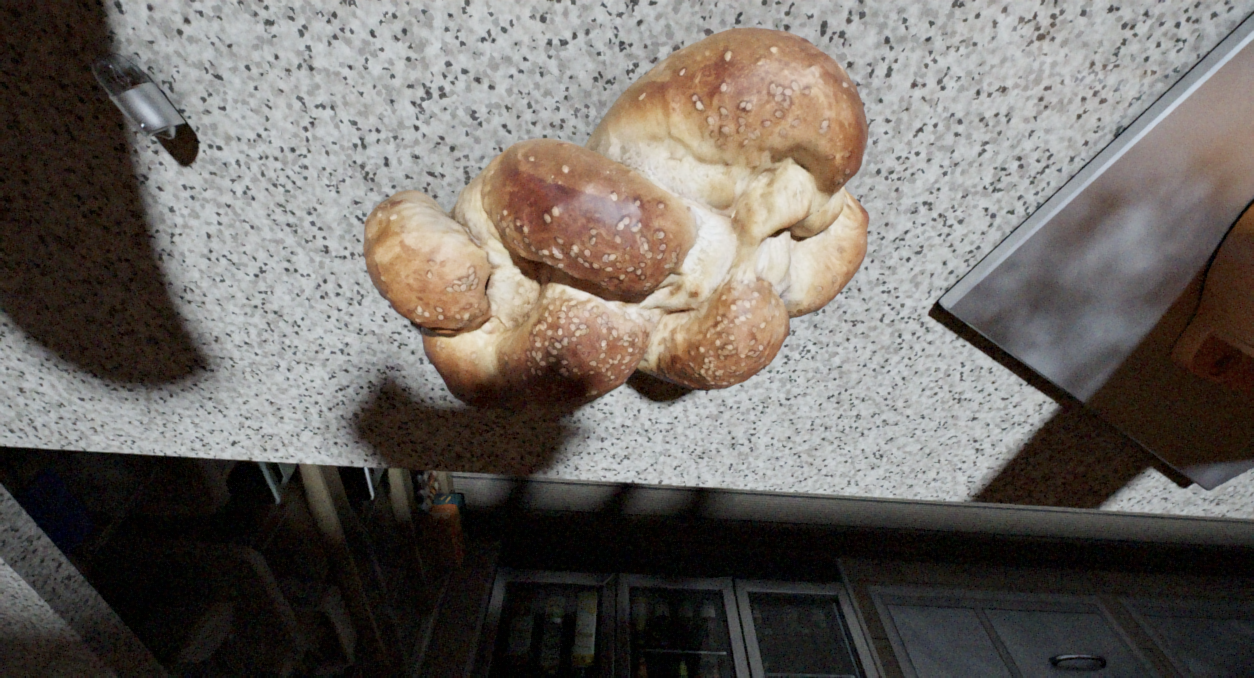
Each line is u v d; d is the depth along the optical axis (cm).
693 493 176.8
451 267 18.1
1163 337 26.4
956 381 29.1
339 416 29.9
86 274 24.5
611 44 19.5
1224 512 36.3
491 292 20.1
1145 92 20.7
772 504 181.0
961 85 20.5
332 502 91.3
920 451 32.3
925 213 23.5
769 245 19.0
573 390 19.8
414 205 18.7
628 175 16.5
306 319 26.1
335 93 20.3
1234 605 199.7
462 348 21.1
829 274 20.6
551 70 20.0
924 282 25.5
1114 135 21.7
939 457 32.7
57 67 19.6
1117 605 194.7
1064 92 20.7
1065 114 21.2
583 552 190.7
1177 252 23.7
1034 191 23.0
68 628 42.7
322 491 89.1
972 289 24.7
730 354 19.3
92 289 25.0
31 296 25.2
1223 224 23.0
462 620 164.7
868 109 20.9
